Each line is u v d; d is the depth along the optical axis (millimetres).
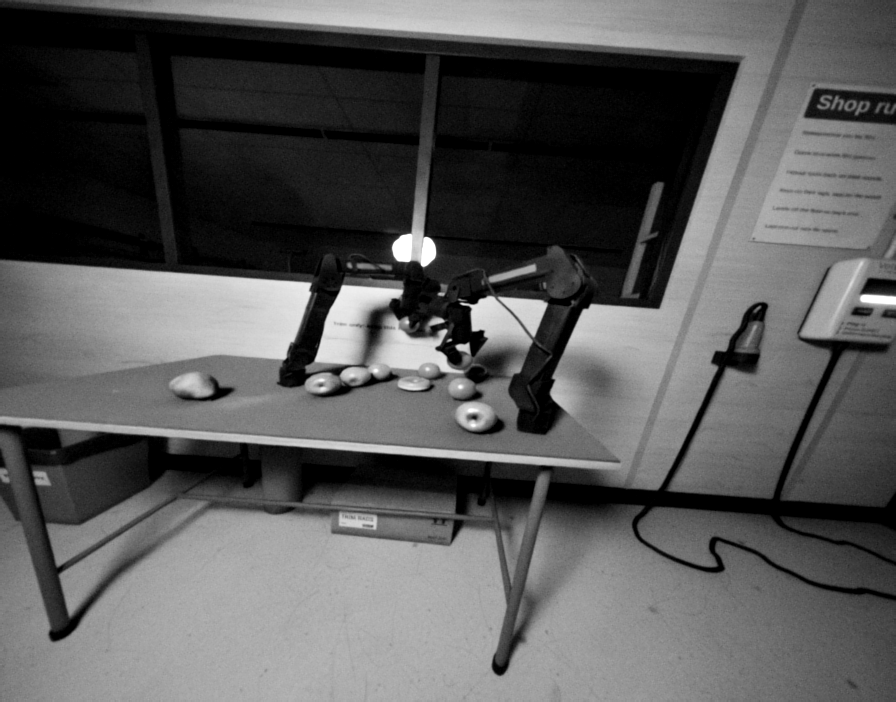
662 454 1187
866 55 817
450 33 824
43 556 573
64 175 2906
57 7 833
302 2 812
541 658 651
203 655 611
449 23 818
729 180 910
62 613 615
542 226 3638
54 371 1143
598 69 866
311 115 1836
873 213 922
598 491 1240
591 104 1570
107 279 1038
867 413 1117
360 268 729
